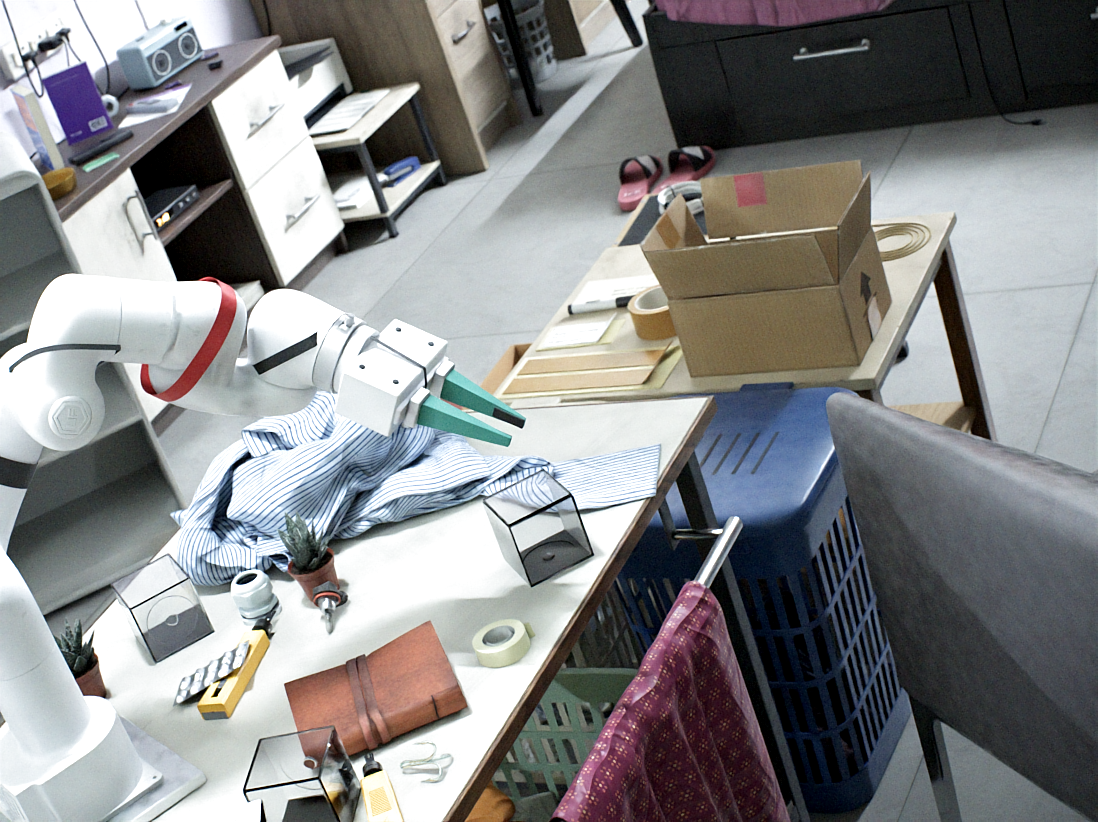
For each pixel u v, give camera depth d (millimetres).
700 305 2897
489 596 2093
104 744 1919
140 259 4547
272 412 1958
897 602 2308
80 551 4100
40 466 4294
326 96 5380
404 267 5062
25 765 1920
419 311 4778
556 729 2582
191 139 4886
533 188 5255
